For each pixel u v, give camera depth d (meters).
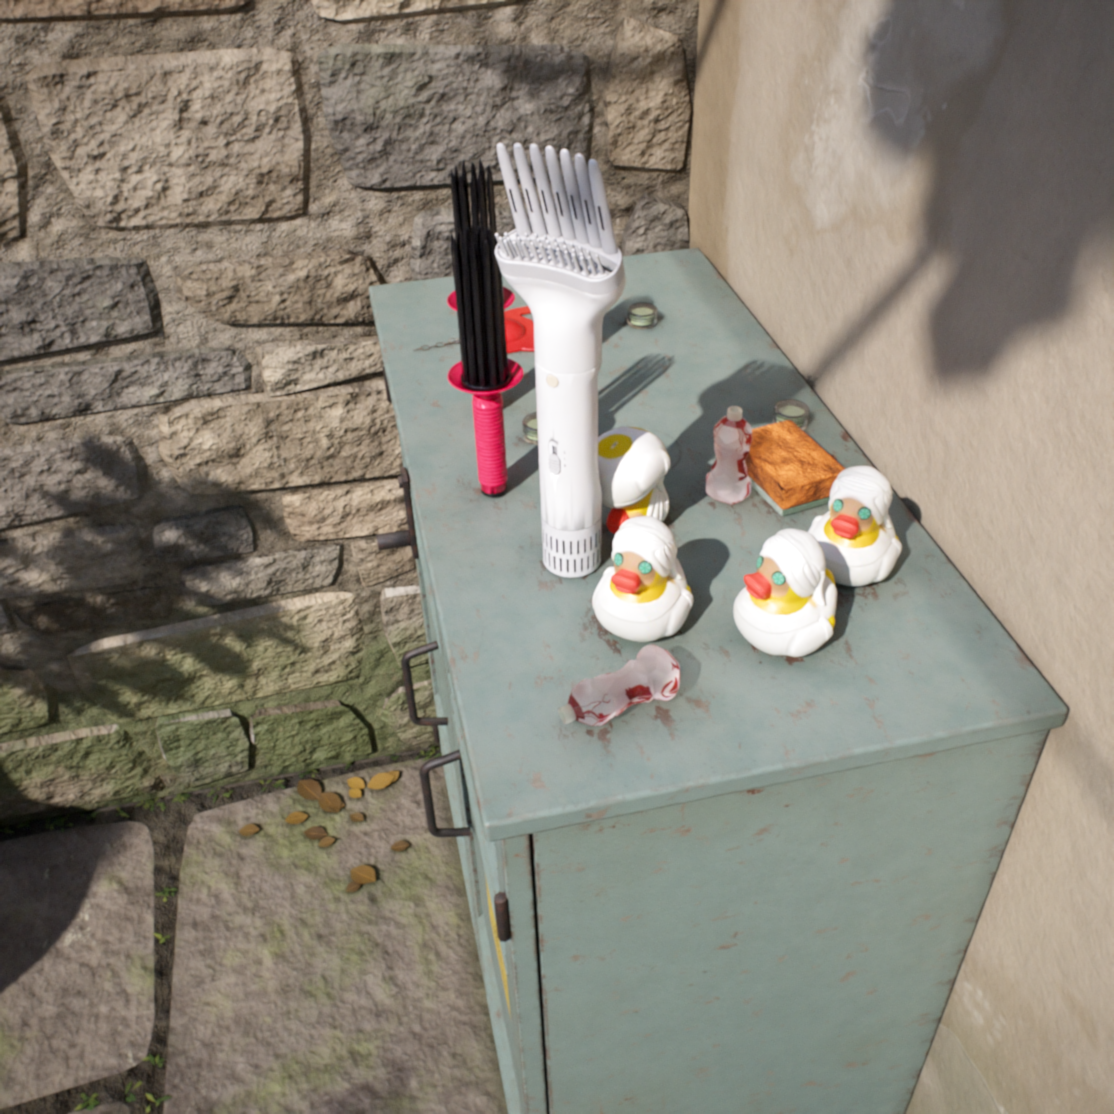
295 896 1.748
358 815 1.863
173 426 1.476
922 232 0.897
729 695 0.795
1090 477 0.738
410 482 1.016
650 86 1.344
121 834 1.850
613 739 0.765
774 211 1.185
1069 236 0.720
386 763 1.958
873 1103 1.154
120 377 1.418
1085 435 0.736
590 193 0.698
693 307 1.273
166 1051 1.557
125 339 1.399
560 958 0.848
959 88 0.815
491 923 1.179
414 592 1.749
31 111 1.217
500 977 1.189
